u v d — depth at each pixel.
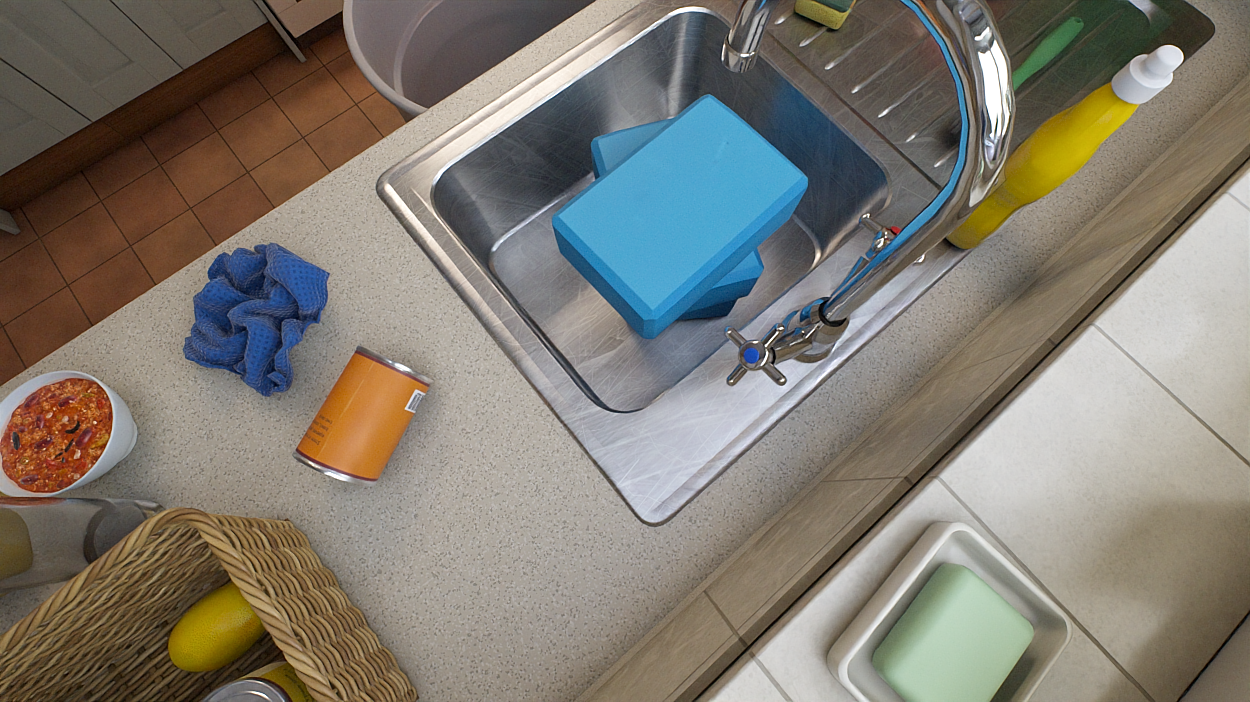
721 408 0.519
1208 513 0.304
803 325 0.483
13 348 1.465
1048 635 0.275
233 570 0.359
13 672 0.374
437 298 0.548
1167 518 0.303
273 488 0.498
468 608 0.473
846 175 0.642
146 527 0.366
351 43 0.878
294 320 0.508
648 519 0.490
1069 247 0.562
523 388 0.525
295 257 0.496
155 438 0.509
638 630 0.469
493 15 1.186
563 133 0.676
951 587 0.268
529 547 0.486
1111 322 0.333
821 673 0.281
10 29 1.235
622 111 0.722
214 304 0.512
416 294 0.549
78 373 0.468
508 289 0.733
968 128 0.245
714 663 0.314
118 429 0.461
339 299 0.547
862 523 0.335
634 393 0.697
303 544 0.470
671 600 0.476
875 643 0.281
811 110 0.622
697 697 0.313
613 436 0.511
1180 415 0.318
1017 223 0.576
